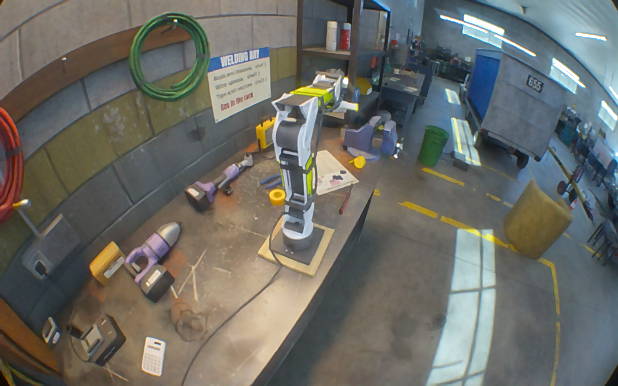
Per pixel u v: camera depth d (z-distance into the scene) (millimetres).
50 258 336
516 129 2412
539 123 2072
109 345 335
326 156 1139
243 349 457
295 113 1535
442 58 9032
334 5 1371
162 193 808
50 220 358
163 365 376
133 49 421
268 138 1083
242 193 911
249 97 1068
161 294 532
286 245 677
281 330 508
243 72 957
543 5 2218
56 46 214
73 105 359
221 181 901
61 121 337
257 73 1042
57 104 304
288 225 634
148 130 657
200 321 502
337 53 1140
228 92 932
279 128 420
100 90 429
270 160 1101
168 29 484
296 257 653
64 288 403
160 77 612
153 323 465
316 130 1368
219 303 553
